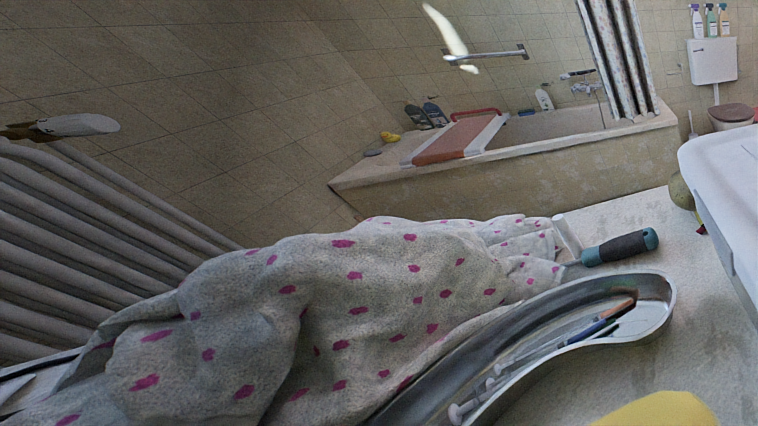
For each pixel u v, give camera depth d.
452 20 1.600
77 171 0.625
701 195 0.213
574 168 1.676
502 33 1.725
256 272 0.192
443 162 1.359
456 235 0.267
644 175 1.923
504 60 1.794
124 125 0.774
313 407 0.181
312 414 0.178
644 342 0.261
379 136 1.553
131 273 0.651
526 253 0.351
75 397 0.164
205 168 0.894
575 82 2.038
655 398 0.119
